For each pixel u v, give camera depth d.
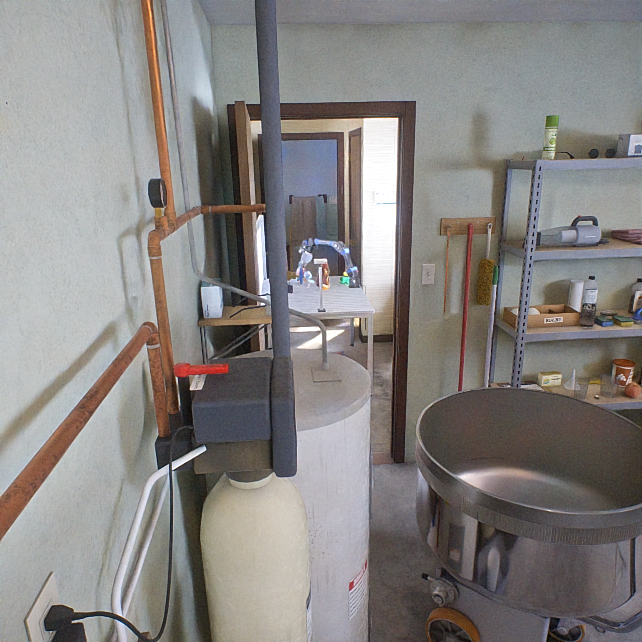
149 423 1.084
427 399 3.062
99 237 0.838
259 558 0.974
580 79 2.572
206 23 2.259
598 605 1.559
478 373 3.032
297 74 2.477
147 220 1.138
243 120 1.768
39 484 0.458
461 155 2.645
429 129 2.595
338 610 1.494
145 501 0.862
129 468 0.940
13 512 0.414
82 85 0.793
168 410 1.034
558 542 1.481
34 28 0.643
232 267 2.741
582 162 2.356
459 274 2.839
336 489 1.366
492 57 2.513
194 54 1.891
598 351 3.042
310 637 1.141
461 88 2.547
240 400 0.884
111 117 0.924
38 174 0.637
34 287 0.615
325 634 1.492
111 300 0.882
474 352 2.989
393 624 2.083
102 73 0.887
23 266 0.591
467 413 2.246
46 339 0.640
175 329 1.373
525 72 2.544
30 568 0.578
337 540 1.417
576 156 2.686
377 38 2.453
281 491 1.021
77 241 0.748
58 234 0.686
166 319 0.974
